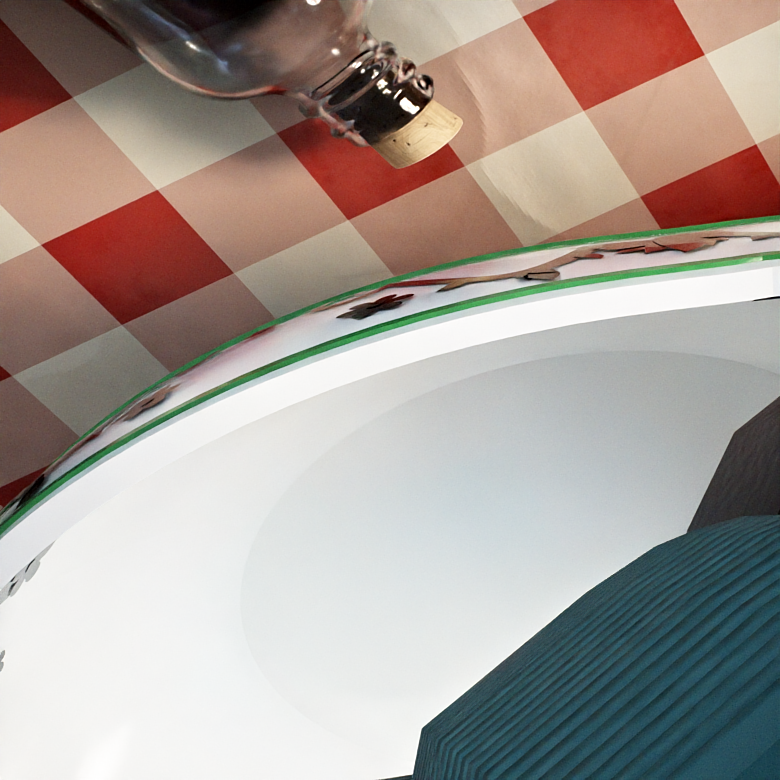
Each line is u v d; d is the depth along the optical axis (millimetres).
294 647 290
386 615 289
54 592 223
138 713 270
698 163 255
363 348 143
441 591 288
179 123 235
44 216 241
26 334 253
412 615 291
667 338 258
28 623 219
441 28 232
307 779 304
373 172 246
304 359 145
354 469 266
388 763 315
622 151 251
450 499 274
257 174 242
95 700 257
